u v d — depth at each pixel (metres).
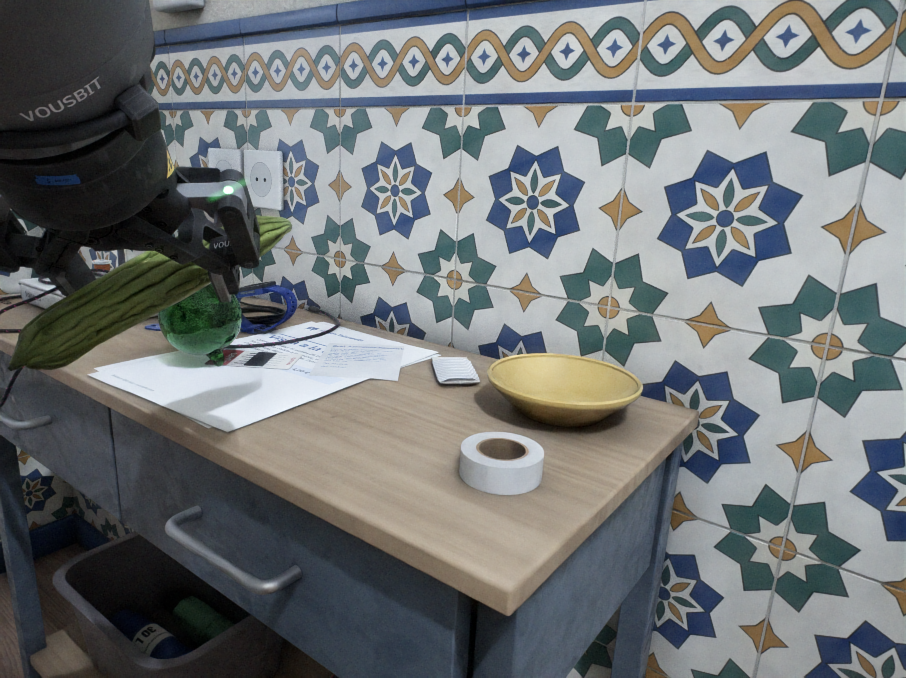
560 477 0.456
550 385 0.621
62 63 0.201
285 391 0.592
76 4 0.191
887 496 0.535
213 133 0.995
